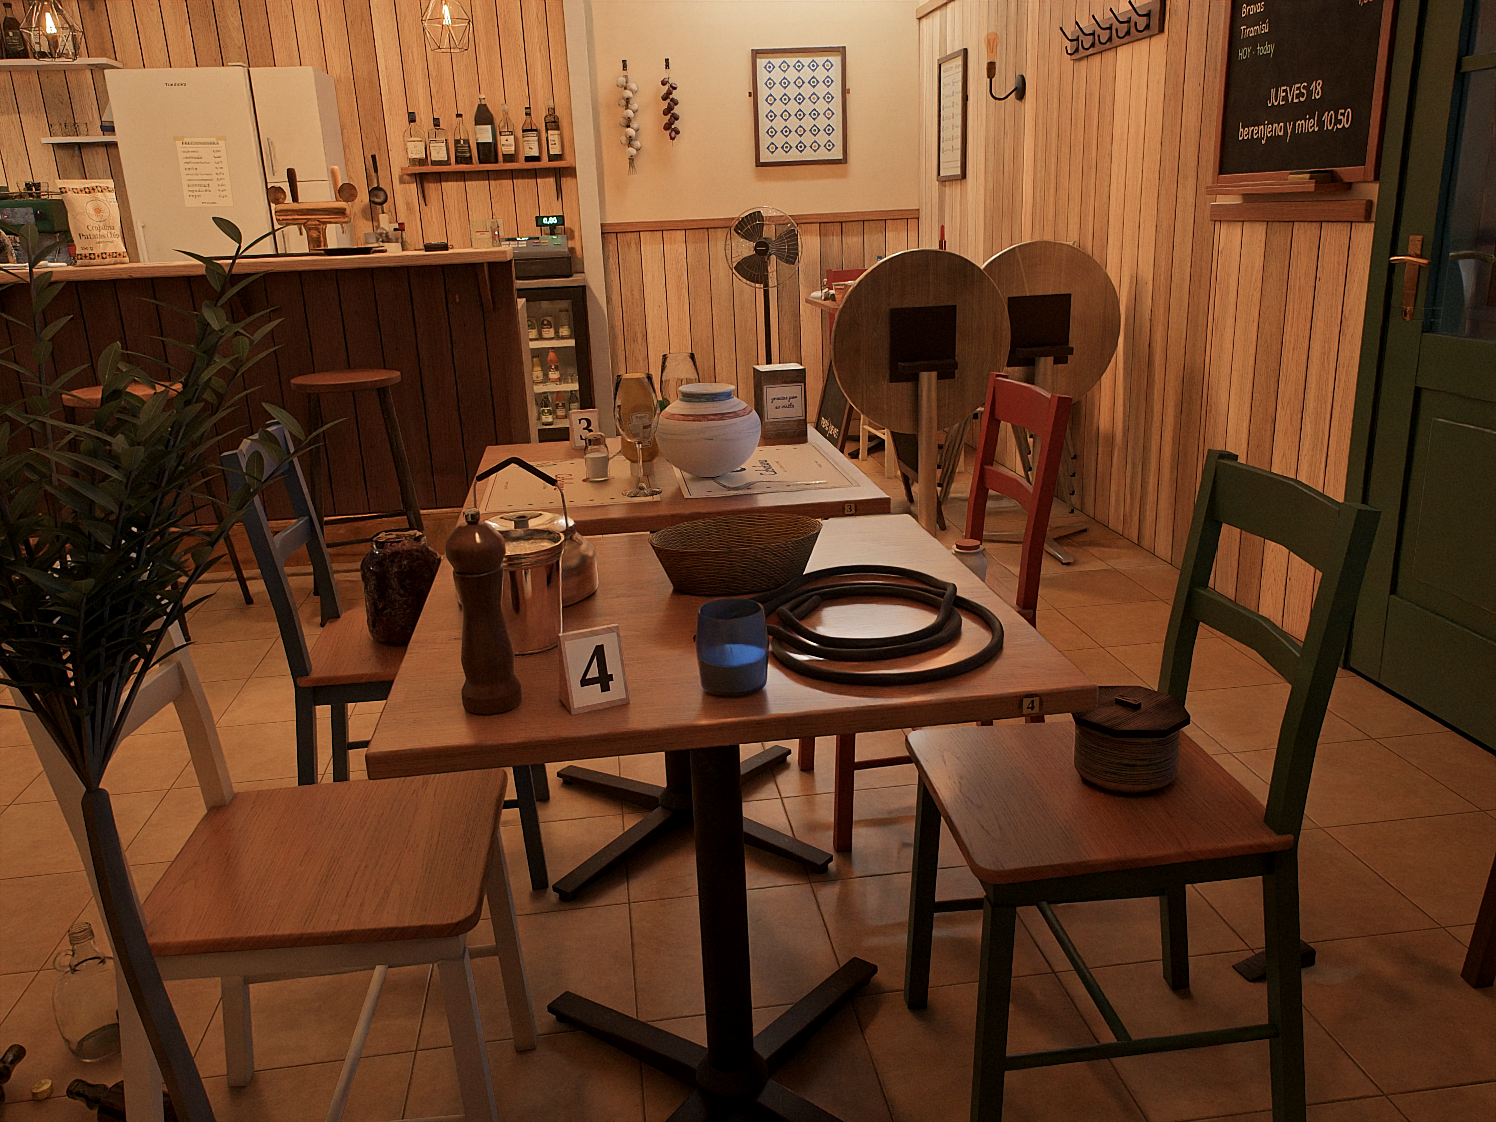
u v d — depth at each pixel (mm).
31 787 2723
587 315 5986
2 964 2067
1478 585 2578
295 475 2263
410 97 6051
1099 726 1498
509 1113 1667
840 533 1729
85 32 5788
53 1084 1770
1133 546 4174
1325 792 2441
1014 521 4561
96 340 4074
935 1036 1781
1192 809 1485
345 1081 1485
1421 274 2670
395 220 6206
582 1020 1802
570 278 5841
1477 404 2549
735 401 2074
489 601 1129
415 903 1357
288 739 2912
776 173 6388
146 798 2644
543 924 2105
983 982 1439
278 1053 1810
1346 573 1328
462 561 1106
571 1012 1824
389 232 5907
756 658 1157
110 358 815
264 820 1562
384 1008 1901
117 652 861
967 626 1332
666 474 2167
